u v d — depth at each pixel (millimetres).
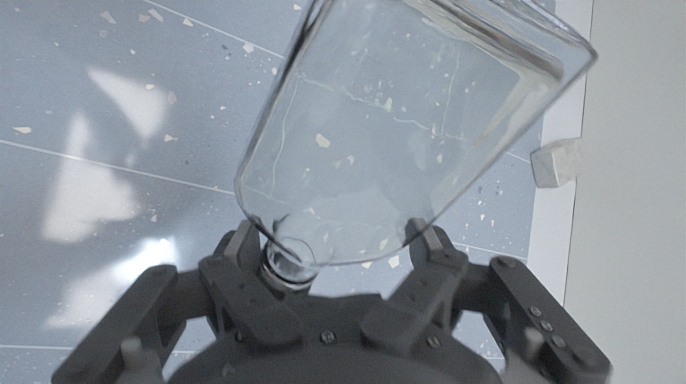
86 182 361
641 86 712
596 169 749
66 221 353
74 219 356
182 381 97
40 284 342
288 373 64
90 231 362
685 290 598
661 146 666
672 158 649
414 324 104
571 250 755
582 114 792
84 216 360
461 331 602
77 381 95
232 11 433
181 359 399
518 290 128
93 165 364
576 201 768
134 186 381
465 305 149
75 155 357
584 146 777
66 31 355
